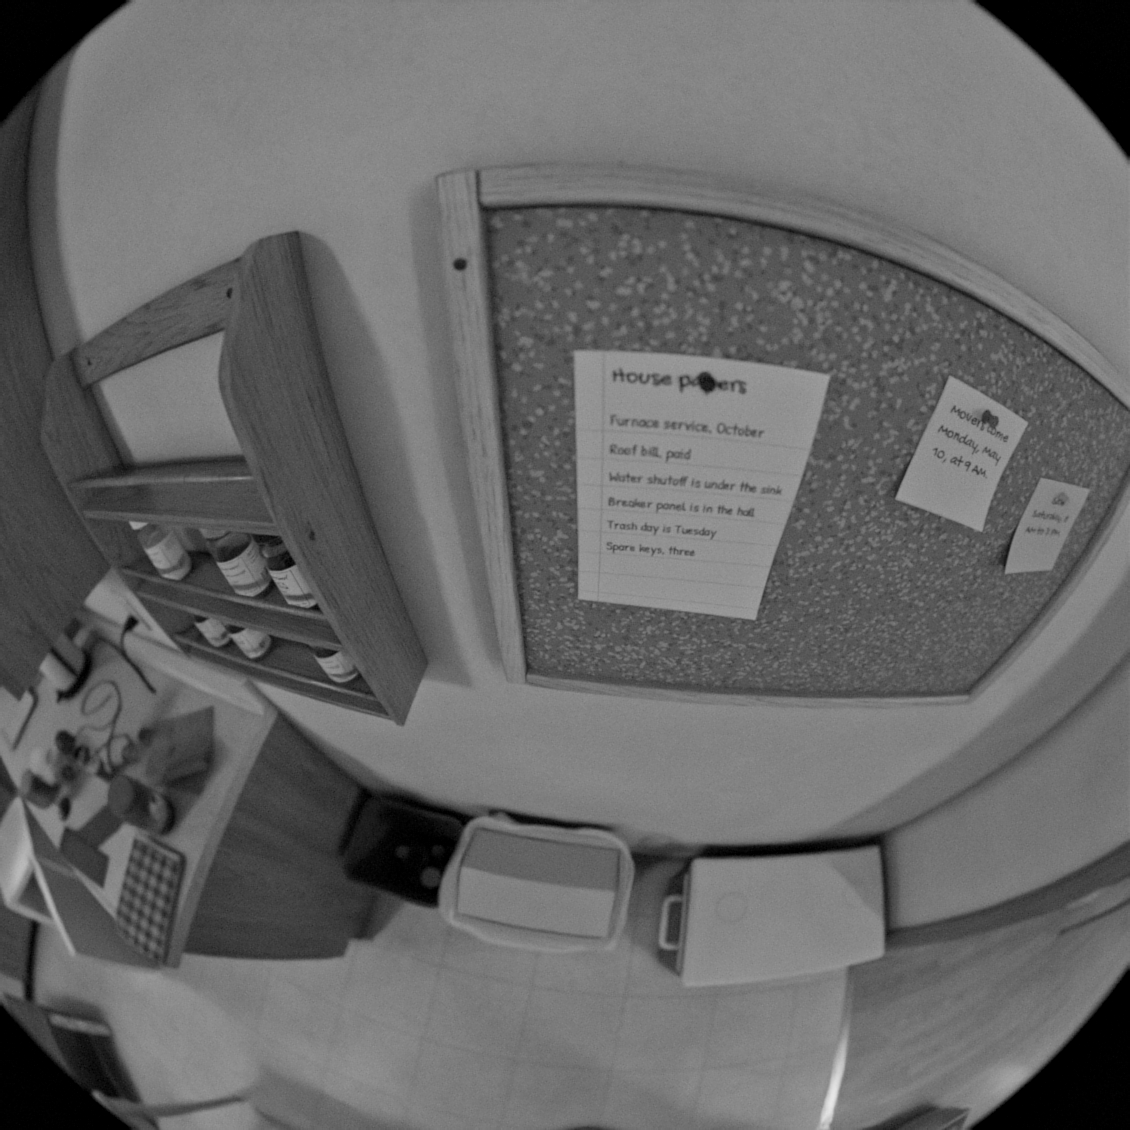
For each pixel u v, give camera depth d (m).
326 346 0.233
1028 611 0.255
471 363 0.211
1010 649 0.293
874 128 0.092
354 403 0.262
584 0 0.075
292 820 0.785
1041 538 0.201
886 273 0.139
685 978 0.699
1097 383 0.106
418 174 0.156
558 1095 0.604
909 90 0.062
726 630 0.340
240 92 0.098
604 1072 0.672
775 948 0.714
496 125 0.136
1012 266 0.105
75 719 0.626
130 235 0.157
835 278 0.151
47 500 0.271
